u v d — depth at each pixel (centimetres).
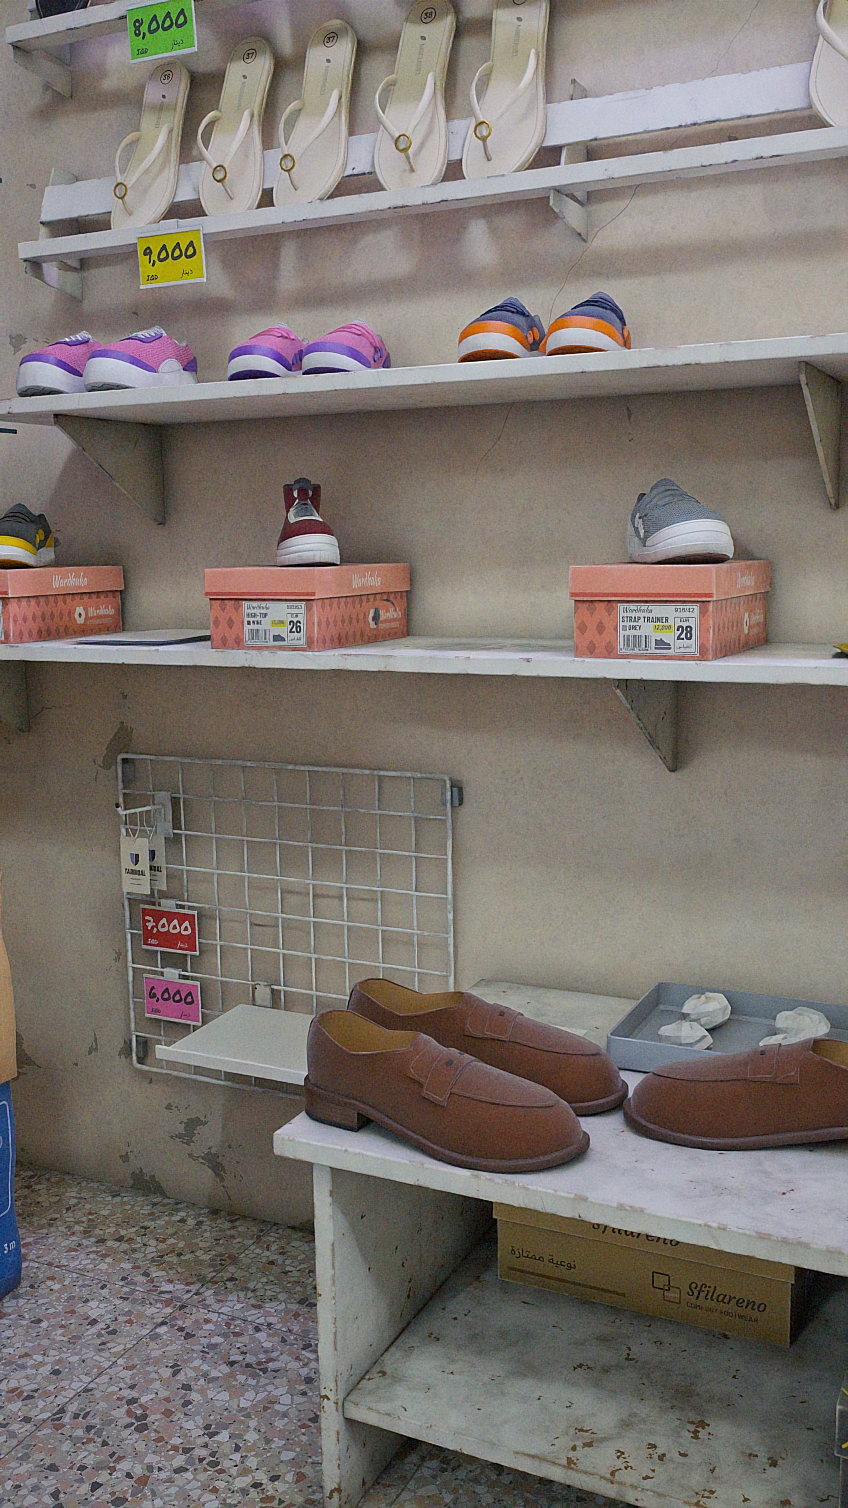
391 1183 137.3
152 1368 156.9
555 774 162.1
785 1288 136.2
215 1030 174.7
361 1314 132.7
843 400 142.0
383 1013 134.3
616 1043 138.5
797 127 140.3
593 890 162.0
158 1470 139.6
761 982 154.5
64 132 180.0
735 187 143.8
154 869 183.7
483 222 156.4
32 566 169.8
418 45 152.9
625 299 150.5
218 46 168.2
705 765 153.9
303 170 156.3
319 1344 129.0
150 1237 186.5
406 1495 135.4
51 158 181.5
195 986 187.3
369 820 174.2
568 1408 128.2
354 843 175.6
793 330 143.2
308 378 142.8
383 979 140.0
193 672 183.0
